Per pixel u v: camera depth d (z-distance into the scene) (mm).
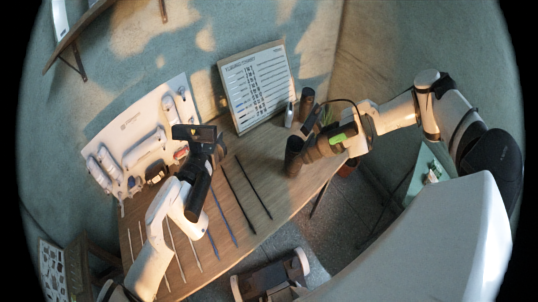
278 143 854
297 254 1079
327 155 522
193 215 274
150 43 513
